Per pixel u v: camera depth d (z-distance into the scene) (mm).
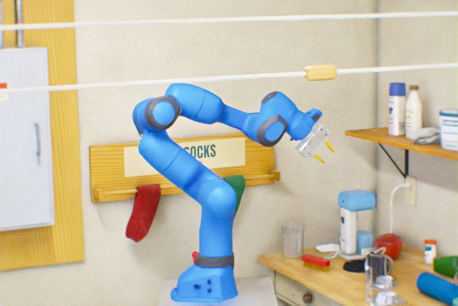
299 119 3330
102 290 3779
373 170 4238
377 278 3496
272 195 4042
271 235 4065
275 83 3981
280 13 3949
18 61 3395
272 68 3966
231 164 3922
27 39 3511
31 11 3504
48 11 3530
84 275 3739
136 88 3731
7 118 3405
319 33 4037
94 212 3724
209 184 3204
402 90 3846
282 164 4043
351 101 4145
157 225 3841
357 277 3605
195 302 3237
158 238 3850
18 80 3404
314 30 4026
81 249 3701
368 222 4262
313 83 4056
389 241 3783
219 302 3232
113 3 3649
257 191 4010
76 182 3659
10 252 3585
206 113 3219
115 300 3807
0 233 3560
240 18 1391
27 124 3437
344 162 4170
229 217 3211
